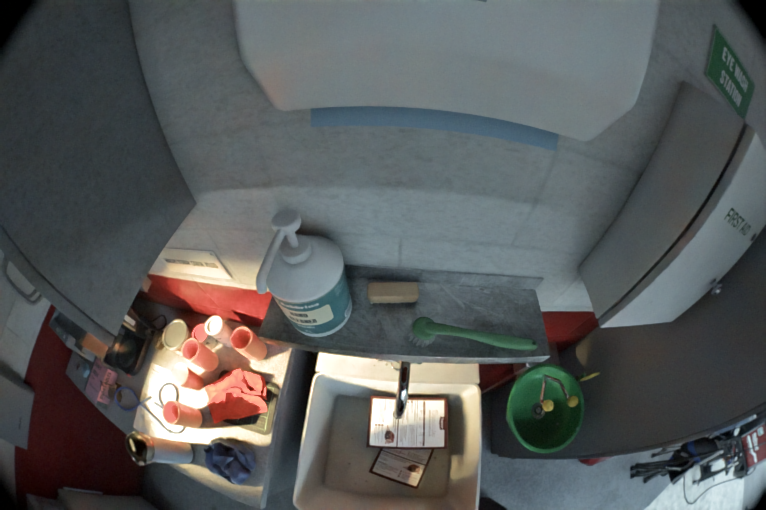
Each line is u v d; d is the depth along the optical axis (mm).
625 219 291
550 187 305
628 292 285
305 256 327
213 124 265
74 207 135
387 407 812
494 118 183
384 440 735
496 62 110
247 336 725
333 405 964
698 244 157
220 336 693
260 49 107
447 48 107
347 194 359
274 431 616
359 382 811
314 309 352
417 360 428
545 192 314
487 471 1144
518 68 110
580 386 659
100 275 187
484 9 82
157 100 217
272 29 97
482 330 440
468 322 451
